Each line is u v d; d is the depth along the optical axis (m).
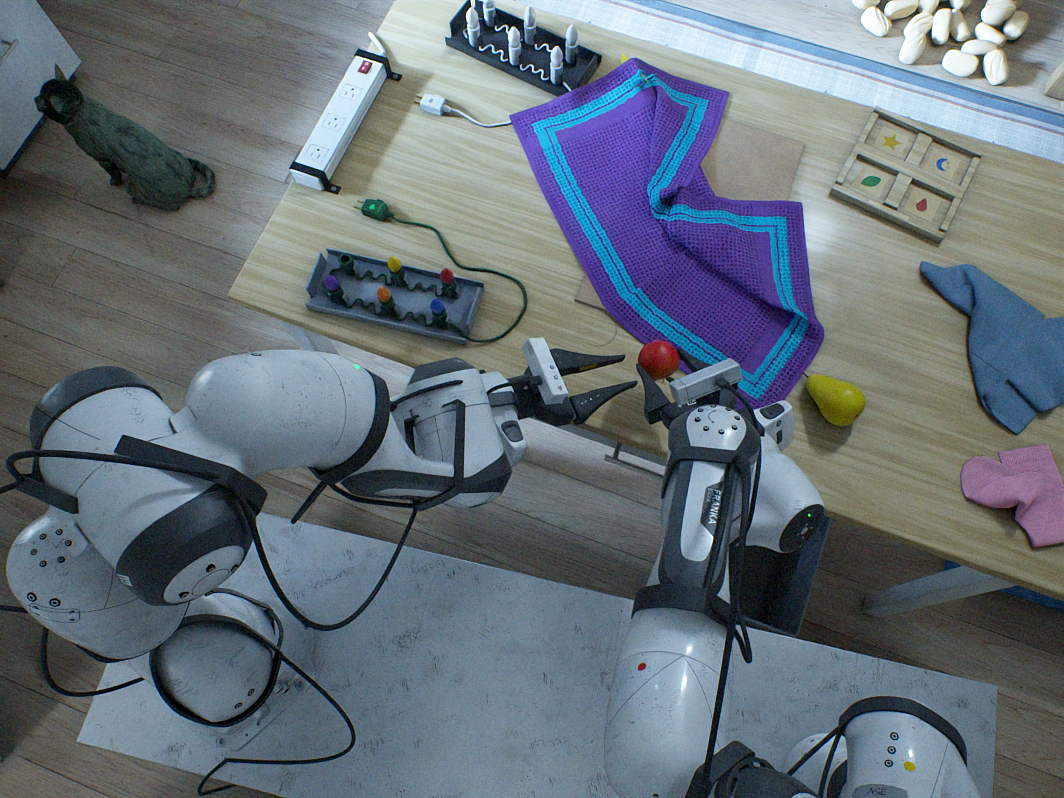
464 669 1.225
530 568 1.909
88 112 1.985
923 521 1.198
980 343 1.277
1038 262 1.342
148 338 2.107
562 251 1.349
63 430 0.638
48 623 0.677
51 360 2.086
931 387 1.268
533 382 1.048
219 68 2.397
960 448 1.235
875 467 1.225
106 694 1.213
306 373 0.707
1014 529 1.194
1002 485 1.200
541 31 1.485
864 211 1.375
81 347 2.099
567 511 1.954
